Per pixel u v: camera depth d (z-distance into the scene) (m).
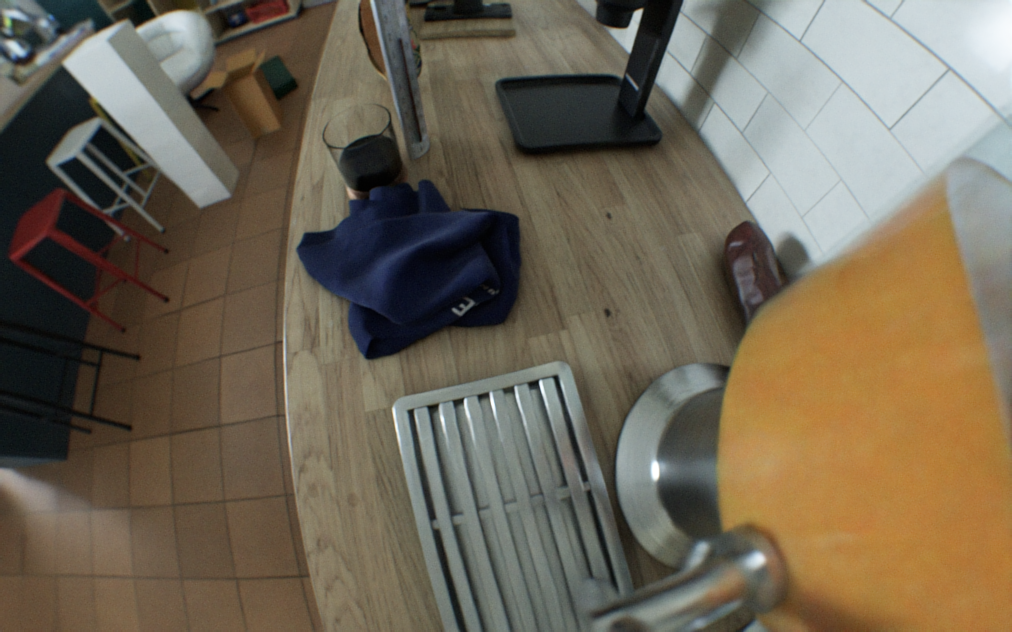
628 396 0.324
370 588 0.244
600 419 0.314
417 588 0.248
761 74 0.332
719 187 0.442
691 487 0.223
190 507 0.951
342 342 0.330
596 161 0.442
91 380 1.082
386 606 0.238
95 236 1.267
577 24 0.625
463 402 0.309
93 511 0.859
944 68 0.144
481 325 0.340
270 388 1.169
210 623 0.787
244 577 0.883
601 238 0.392
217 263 1.368
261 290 1.325
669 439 0.275
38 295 0.905
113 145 1.370
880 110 0.211
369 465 0.287
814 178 0.313
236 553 0.914
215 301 1.292
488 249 0.365
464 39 0.571
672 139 0.475
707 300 0.368
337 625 0.226
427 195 0.374
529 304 0.355
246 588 0.868
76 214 1.133
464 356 0.332
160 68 0.913
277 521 0.984
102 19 1.766
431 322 0.327
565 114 0.463
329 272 0.340
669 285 0.373
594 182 0.426
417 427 0.283
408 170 0.421
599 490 0.268
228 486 1.007
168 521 0.913
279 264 1.378
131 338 1.188
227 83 1.402
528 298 0.358
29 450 0.752
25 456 0.729
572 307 0.357
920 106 0.174
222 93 1.959
